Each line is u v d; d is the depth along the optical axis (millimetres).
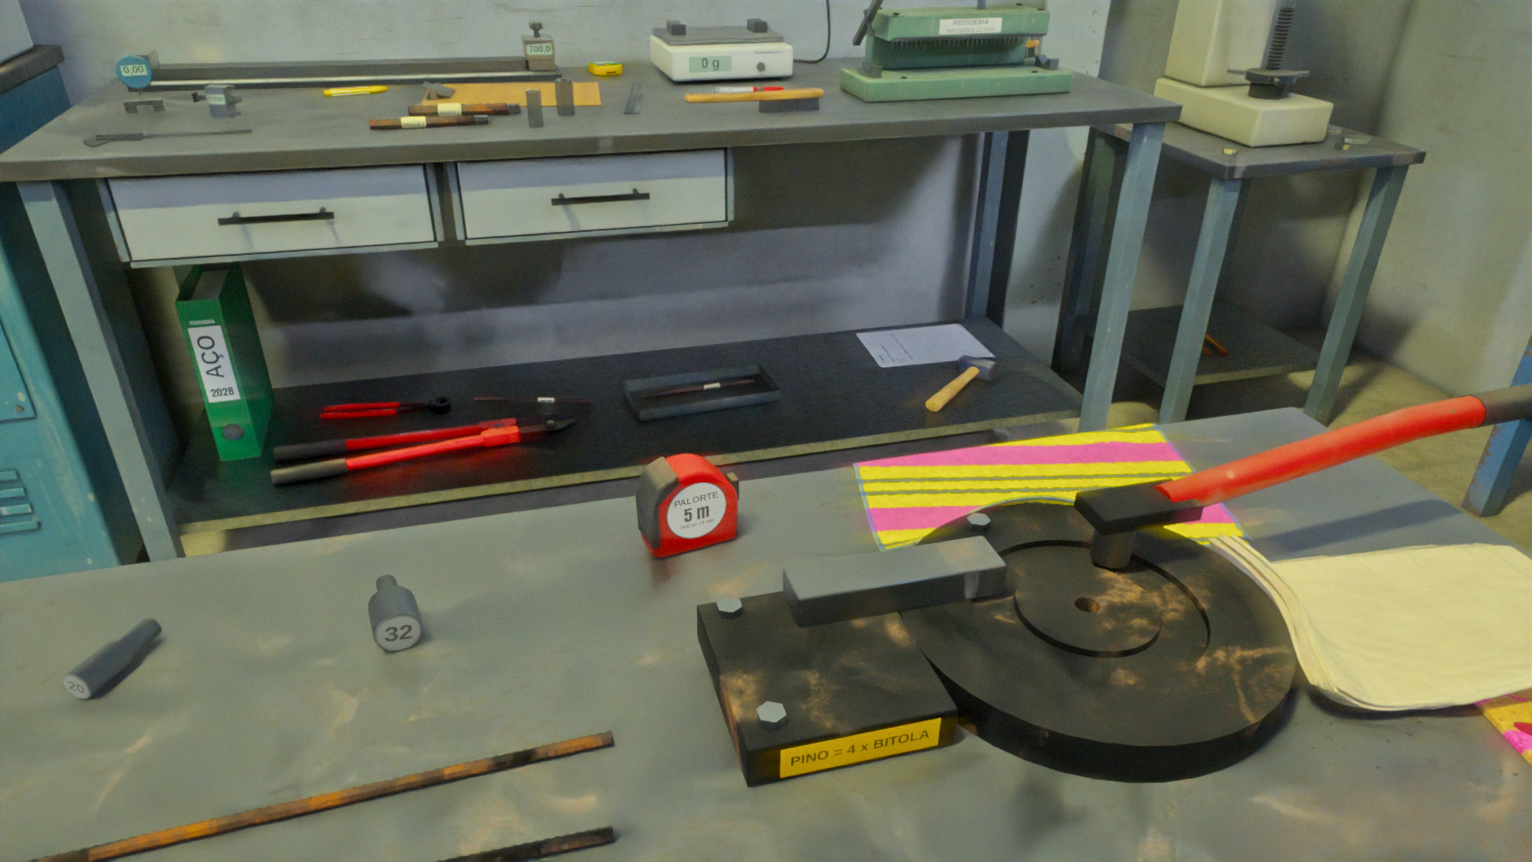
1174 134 2488
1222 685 640
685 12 2363
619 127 1777
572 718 650
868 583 685
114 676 677
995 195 2684
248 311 2221
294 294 2425
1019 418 2326
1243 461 755
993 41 2111
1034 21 2032
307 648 706
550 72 2173
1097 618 695
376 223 1716
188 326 1971
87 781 605
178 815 583
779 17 2424
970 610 701
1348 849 571
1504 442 2262
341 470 2055
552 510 860
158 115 1800
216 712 653
